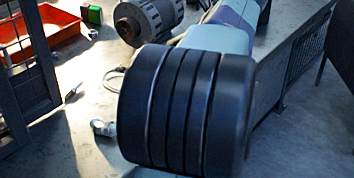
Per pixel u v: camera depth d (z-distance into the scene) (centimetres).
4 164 73.0
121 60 103.9
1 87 66.9
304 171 187.8
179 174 27.0
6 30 115.9
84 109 86.7
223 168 23.6
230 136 22.5
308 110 226.6
